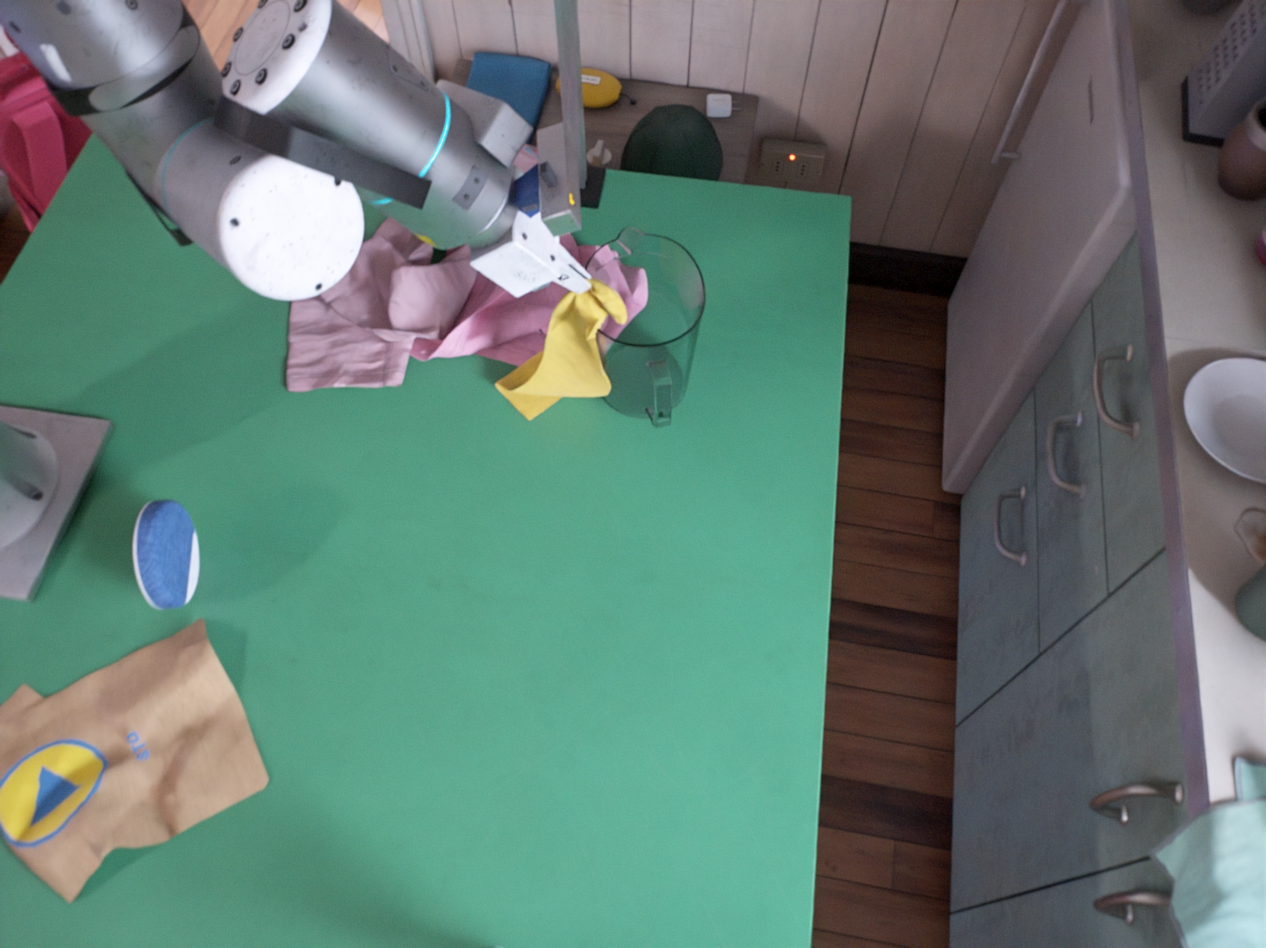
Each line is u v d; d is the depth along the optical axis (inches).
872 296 85.11
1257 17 40.33
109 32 23.72
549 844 31.83
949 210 77.26
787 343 41.72
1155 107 45.62
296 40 23.20
